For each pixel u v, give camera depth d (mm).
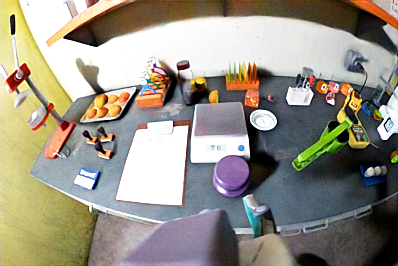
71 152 572
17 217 401
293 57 592
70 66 718
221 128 459
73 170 501
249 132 494
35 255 414
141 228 1115
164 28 570
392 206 588
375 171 265
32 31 467
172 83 770
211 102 590
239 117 476
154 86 682
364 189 271
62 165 528
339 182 318
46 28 474
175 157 473
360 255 516
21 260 277
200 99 644
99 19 511
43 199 661
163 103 659
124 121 636
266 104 567
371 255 444
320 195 315
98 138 597
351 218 778
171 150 492
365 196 257
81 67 730
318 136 432
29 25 423
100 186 441
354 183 297
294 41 529
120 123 633
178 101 659
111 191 426
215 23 537
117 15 508
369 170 272
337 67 554
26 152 580
